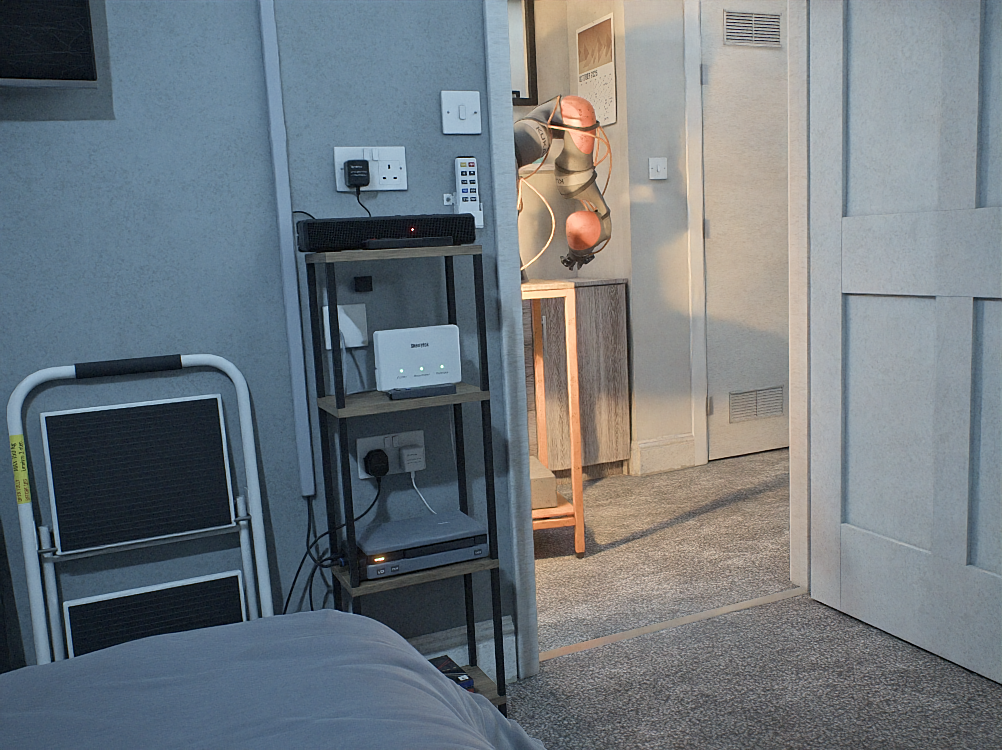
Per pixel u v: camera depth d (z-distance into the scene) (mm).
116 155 1630
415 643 1970
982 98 1836
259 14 1692
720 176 3815
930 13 1924
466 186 1884
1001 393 1869
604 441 3741
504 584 2053
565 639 2276
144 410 1675
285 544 1837
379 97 1811
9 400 1588
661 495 3501
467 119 1882
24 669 857
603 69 3705
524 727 1872
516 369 1988
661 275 3750
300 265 1786
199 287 1713
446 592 1996
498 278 1953
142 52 1628
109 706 776
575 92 3940
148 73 1636
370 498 1900
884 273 2092
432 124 1862
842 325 2231
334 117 1779
